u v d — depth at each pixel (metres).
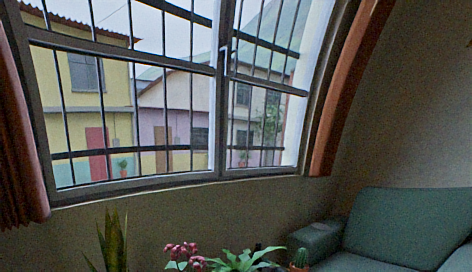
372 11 0.921
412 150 1.269
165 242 0.894
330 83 1.104
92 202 0.685
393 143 1.316
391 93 1.279
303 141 1.208
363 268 1.202
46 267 0.679
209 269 1.095
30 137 0.481
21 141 0.455
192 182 0.919
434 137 1.209
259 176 1.132
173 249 0.631
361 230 1.336
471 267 0.849
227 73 0.740
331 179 1.511
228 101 0.835
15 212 0.521
